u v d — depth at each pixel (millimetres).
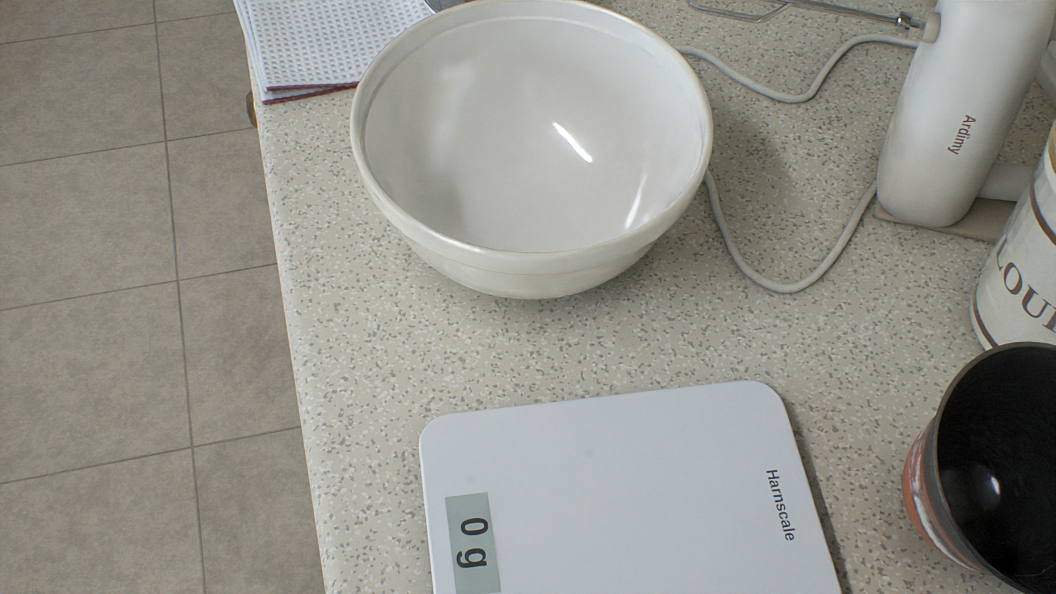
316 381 757
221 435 1767
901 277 814
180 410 1790
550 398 754
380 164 771
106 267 1940
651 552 676
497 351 773
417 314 789
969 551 609
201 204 2019
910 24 726
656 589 663
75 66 2202
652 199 802
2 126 2113
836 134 889
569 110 849
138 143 2096
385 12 948
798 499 697
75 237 1974
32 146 2087
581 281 727
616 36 809
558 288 729
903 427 747
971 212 841
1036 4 690
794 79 922
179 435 1766
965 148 763
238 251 1964
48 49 2226
